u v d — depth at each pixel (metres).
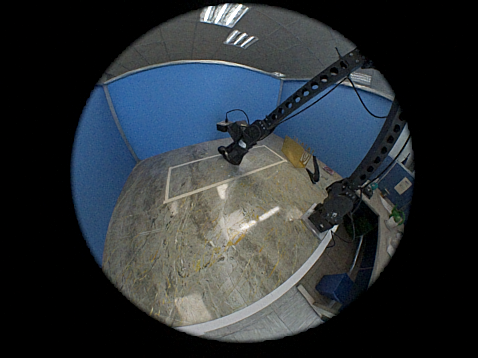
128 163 0.415
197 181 0.432
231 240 0.252
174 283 0.122
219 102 0.624
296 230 0.275
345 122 0.391
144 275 0.103
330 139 0.542
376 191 0.480
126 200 0.277
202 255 0.205
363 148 0.331
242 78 0.551
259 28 0.463
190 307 0.079
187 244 0.222
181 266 0.166
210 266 0.184
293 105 0.176
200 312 0.074
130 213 0.240
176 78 0.359
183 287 0.120
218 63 0.393
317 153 0.687
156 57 0.721
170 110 0.483
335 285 0.251
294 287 0.448
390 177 0.355
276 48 0.933
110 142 0.245
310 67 1.275
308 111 0.616
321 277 0.457
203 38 0.640
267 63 1.715
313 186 0.445
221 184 0.429
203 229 0.269
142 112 0.372
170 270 0.147
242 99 0.686
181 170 0.486
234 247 0.236
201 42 0.742
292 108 0.182
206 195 0.377
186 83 0.416
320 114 0.536
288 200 0.377
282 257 0.209
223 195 0.384
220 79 0.498
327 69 0.079
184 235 0.242
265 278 0.164
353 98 0.268
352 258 0.482
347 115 0.358
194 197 0.363
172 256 0.182
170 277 0.131
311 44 0.517
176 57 1.022
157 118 0.463
